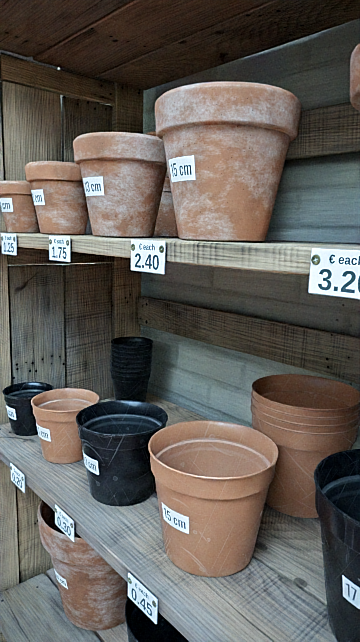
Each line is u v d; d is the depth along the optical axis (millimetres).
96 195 590
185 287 1032
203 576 528
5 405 934
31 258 925
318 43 739
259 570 542
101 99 972
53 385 1005
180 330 1007
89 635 888
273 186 473
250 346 865
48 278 960
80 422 689
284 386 740
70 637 882
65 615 932
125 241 481
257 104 423
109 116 997
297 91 778
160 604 498
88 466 660
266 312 870
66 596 891
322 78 742
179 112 439
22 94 871
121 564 549
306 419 600
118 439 622
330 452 612
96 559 822
